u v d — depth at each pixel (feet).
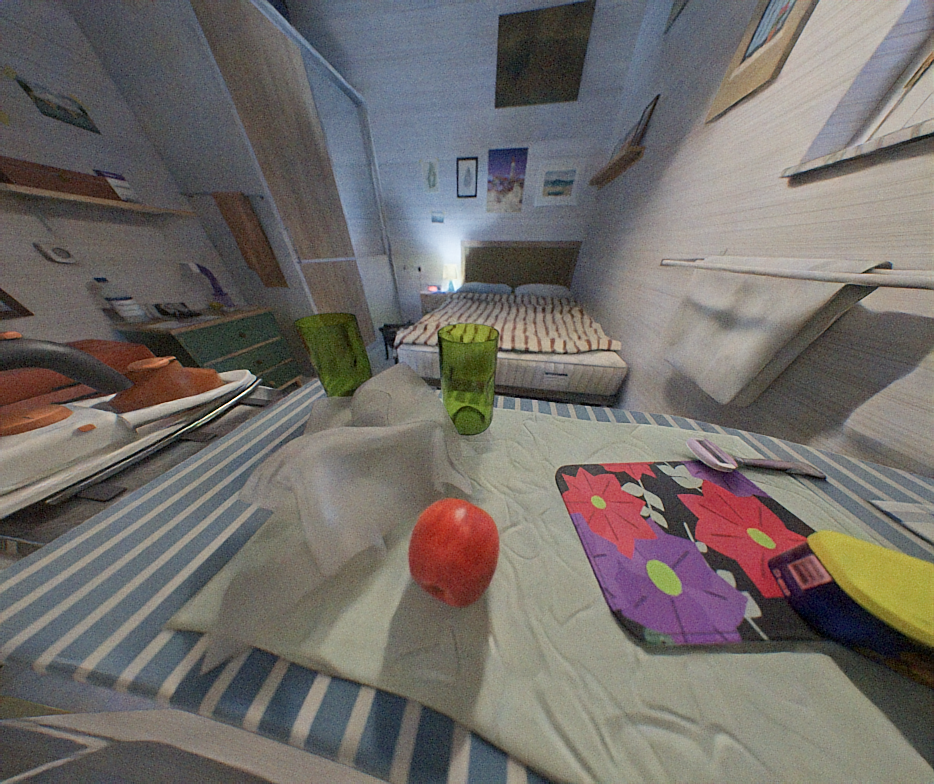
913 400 1.292
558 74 5.962
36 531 0.722
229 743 1.574
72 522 0.741
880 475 0.890
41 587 0.587
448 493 0.784
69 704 2.189
